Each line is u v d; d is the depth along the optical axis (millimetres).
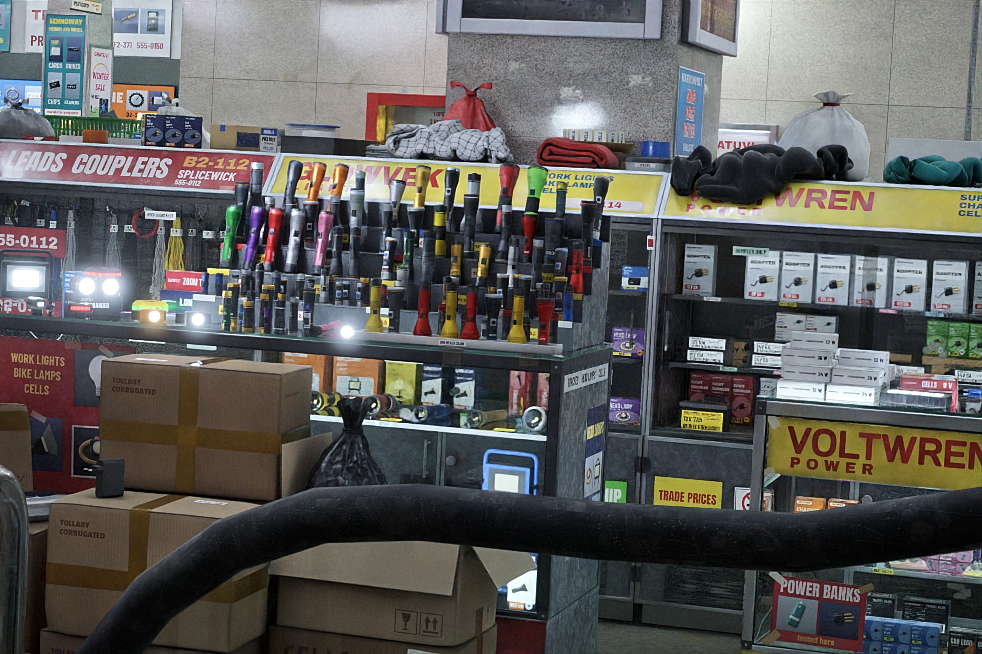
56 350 5261
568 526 2071
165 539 4532
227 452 4750
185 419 4769
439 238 5327
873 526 1982
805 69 10176
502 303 5096
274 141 7005
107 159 6929
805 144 6835
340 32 10891
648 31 6814
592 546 2067
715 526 2030
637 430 6358
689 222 6274
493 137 6596
